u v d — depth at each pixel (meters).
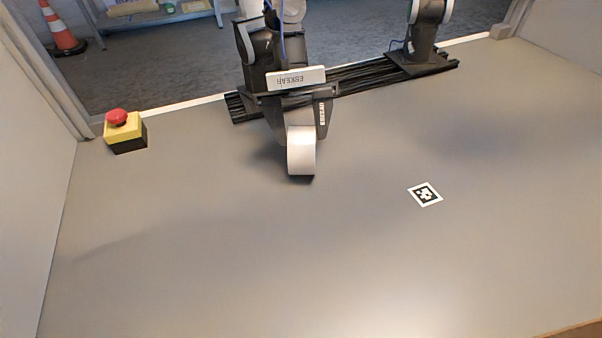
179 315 0.423
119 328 0.415
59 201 0.557
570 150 0.599
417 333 0.392
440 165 0.590
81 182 0.607
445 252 0.466
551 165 0.575
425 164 0.594
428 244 0.477
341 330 0.399
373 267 0.456
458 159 0.598
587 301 0.408
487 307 0.410
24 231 0.449
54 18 2.622
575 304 0.407
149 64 2.582
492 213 0.510
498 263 0.450
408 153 0.617
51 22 2.625
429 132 0.657
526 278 0.433
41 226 0.489
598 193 0.526
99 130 0.695
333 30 2.861
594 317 0.395
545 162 0.581
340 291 0.434
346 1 3.364
